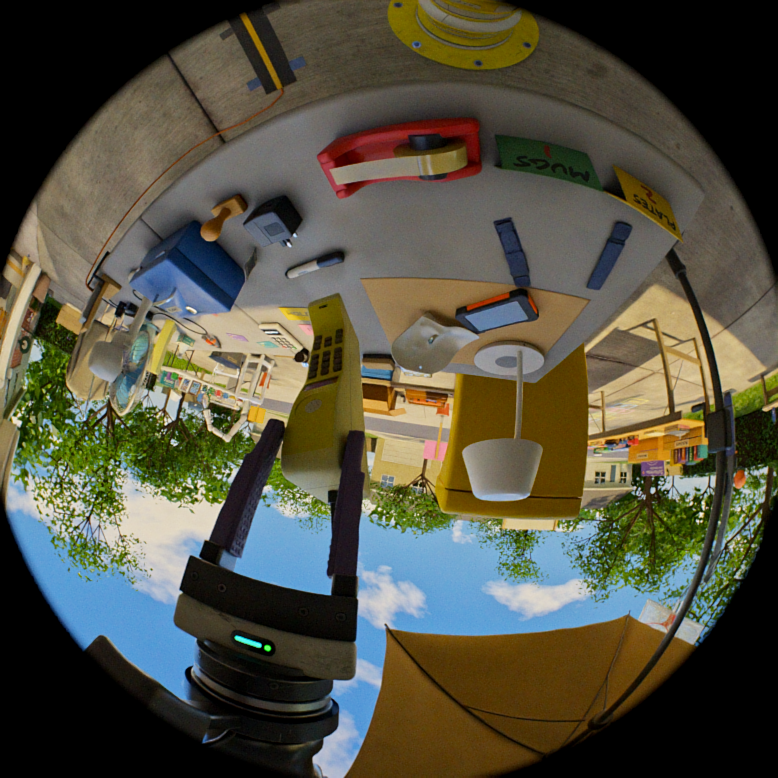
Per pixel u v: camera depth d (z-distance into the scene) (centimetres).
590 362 174.4
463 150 12.5
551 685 31.9
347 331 27.6
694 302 29.1
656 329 89.4
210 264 31.6
